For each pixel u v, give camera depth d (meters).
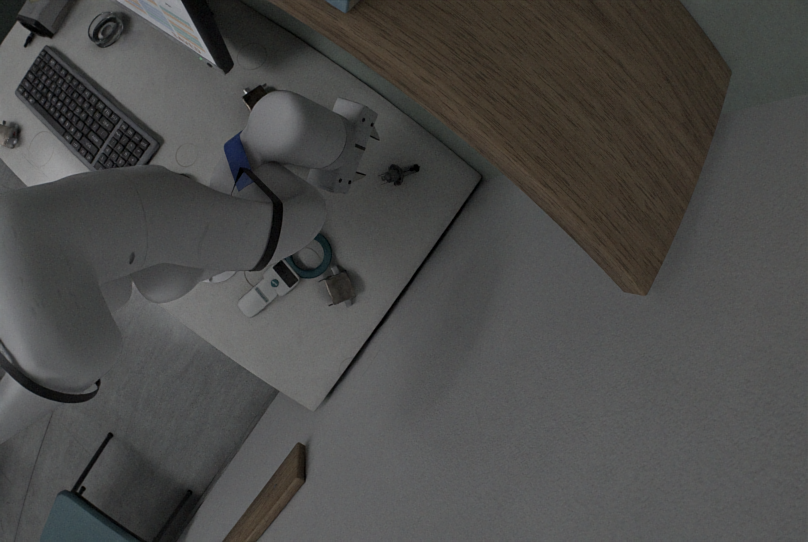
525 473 0.250
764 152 0.198
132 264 0.257
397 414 0.490
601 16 0.186
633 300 0.263
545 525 0.202
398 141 0.760
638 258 0.200
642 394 0.206
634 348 0.235
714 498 0.124
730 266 0.192
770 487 0.101
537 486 0.232
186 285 0.434
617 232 0.195
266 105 0.366
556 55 0.182
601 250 0.197
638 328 0.242
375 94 0.744
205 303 0.715
